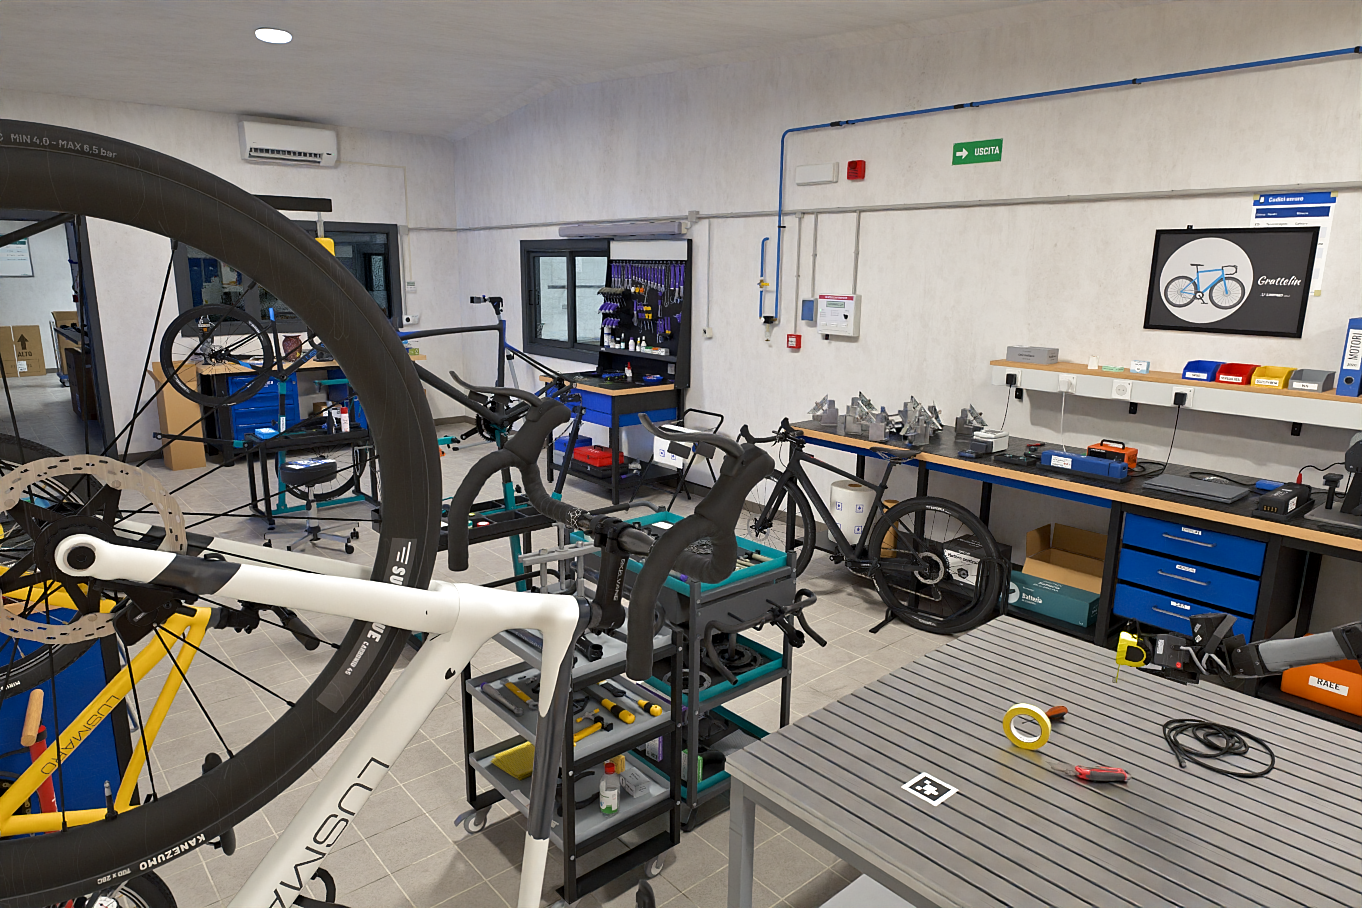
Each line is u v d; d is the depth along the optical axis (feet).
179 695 11.836
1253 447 12.636
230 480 23.273
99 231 23.769
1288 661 5.414
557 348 26.583
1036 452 13.739
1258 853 5.210
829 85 17.512
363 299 2.779
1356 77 11.179
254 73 22.233
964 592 14.175
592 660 7.603
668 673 9.292
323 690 2.935
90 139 2.248
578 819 8.024
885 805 5.628
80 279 2.338
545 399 4.146
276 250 2.581
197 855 8.677
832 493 16.583
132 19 18.478
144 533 2.463
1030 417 15.195
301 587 2.680
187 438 18.282
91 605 2.356
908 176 16.406
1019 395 15.220
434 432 3.032
